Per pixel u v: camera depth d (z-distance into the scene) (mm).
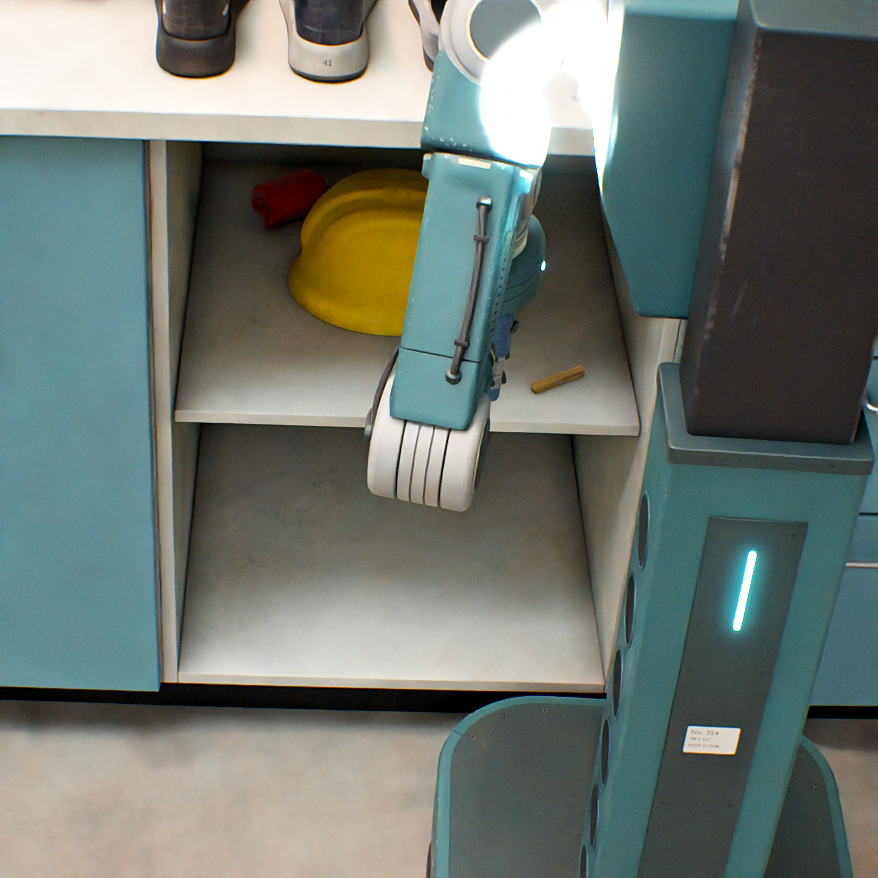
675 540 1568
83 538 2260
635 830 1780
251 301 2394
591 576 2604
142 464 2196
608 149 1492
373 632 2503
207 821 2379
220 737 2490
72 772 2425
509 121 1531
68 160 1957
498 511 2706
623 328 2401
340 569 2592
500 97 1531
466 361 1552
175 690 2512
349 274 2336
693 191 1512
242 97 1939
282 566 2590
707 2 1432
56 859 2315
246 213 2551
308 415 2225
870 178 1381
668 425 1531
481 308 1546
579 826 2071
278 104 1932
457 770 2124
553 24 1517
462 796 2095
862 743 2550
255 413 2221
